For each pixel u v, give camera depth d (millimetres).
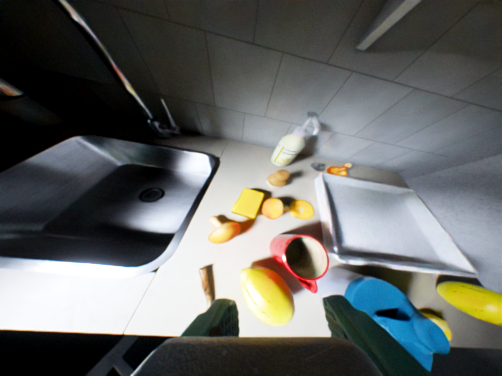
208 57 244
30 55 277
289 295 185
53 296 180
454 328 241
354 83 256
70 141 349
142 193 439
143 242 356
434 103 273
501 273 338
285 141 325
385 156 450
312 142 427
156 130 374
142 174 484
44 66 296
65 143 341
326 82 260
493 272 348
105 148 417
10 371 547
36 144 318
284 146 334
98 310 179
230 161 403
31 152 302
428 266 290
